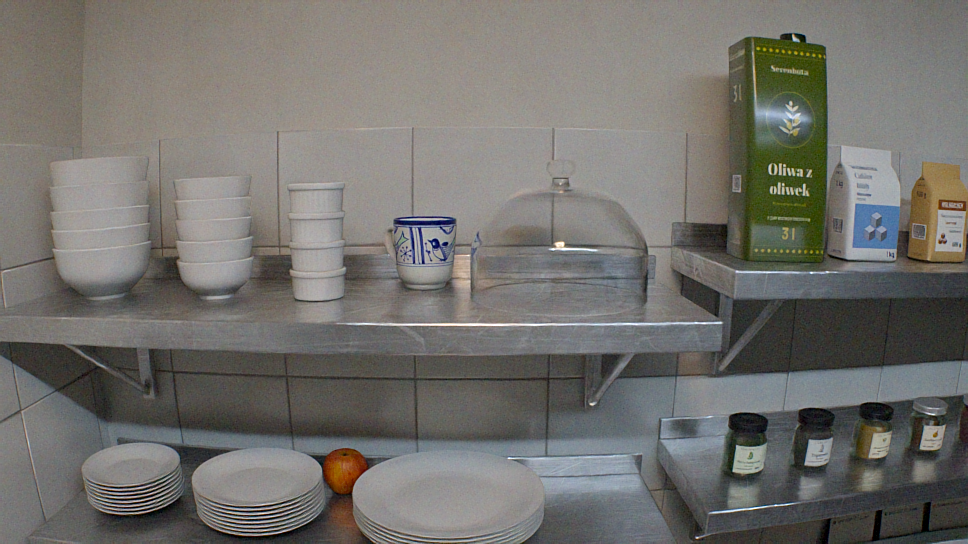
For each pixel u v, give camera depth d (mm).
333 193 769
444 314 715
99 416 975
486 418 1005
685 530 1050
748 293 716
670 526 1047
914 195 834
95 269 734
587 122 935
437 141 932
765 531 1057
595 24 909
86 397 936
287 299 792
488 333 677
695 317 700
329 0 895
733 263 768
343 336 675
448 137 932
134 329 669
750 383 1006
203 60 905
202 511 793
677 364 999
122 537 752
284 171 935
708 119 936
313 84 917
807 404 1015
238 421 1000
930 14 905
